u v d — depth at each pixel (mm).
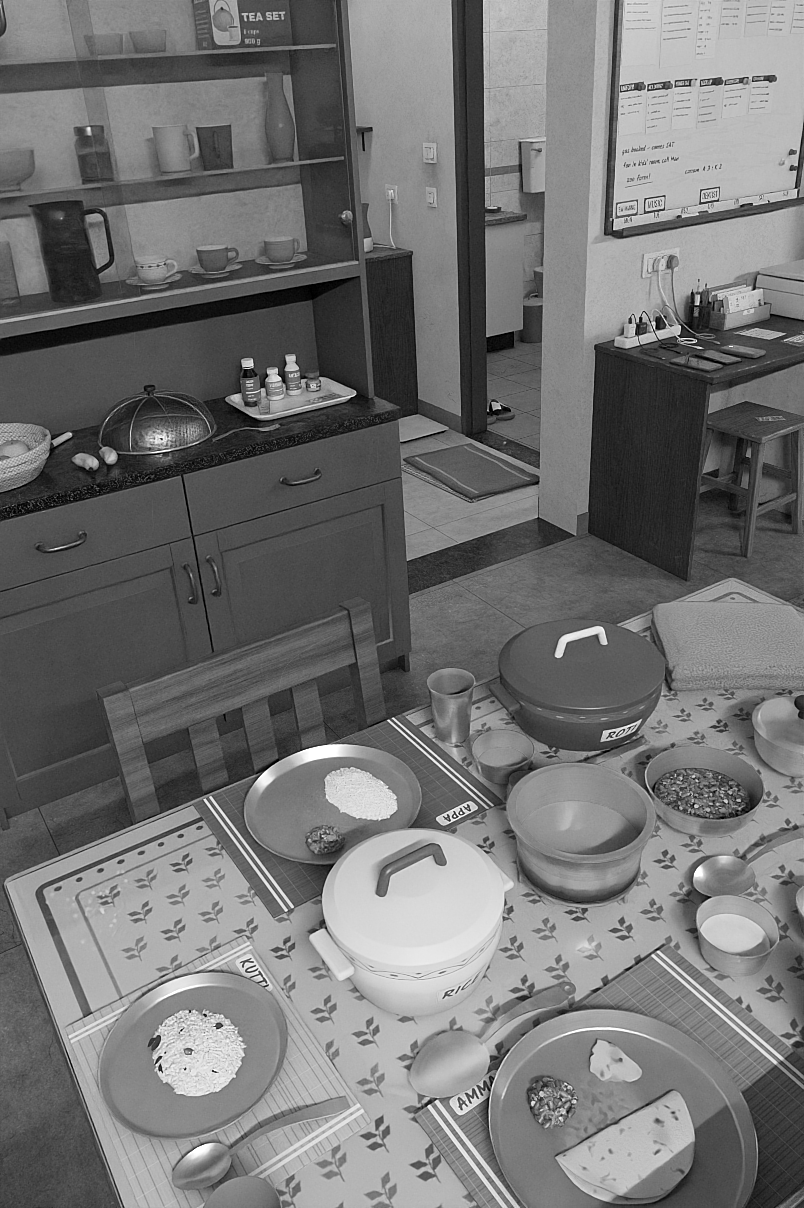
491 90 5971
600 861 1106
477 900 1039
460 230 4420
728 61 3281
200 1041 1020
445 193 4442
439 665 3055
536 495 4188
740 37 3268
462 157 4271
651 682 1408
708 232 3558
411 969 987
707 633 1617
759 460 3439
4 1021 1981
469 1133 937
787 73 3444
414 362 5080
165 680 1358
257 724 1468
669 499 3393
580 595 3399
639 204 3318
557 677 1415
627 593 3393
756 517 3876
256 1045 1034
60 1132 1765
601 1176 885
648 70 3122
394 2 4337
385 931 1009
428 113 4370
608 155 3174
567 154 3234
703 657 1555
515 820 1171
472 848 1112
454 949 995
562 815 1253
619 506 3628
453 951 993
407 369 5074
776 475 3873
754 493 3483
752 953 1082
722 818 1261
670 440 3303
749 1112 918
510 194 6337
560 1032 1023
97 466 2299
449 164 4352
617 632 1517
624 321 3509
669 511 3410
